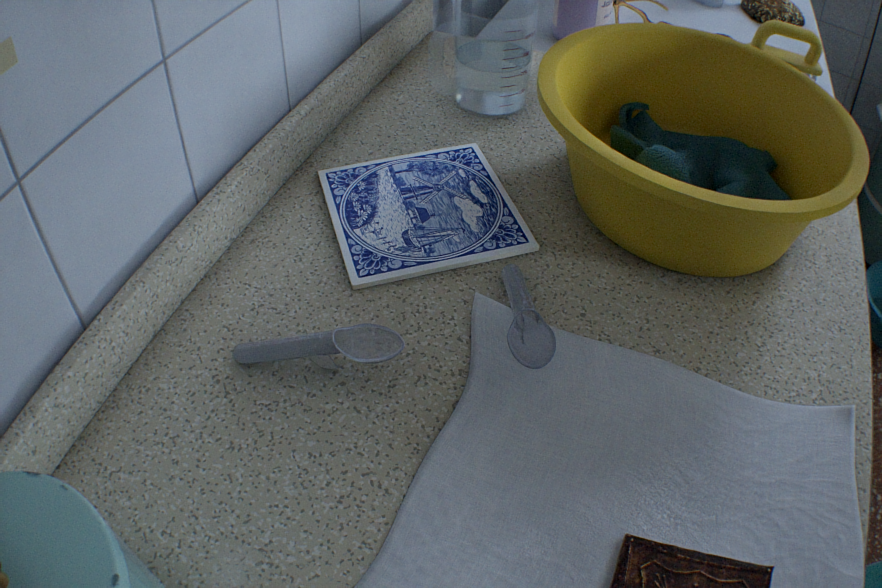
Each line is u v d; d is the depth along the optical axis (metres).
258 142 0.616
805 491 0.407
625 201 0.517
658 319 0.516
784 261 0.563
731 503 0.405
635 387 0.471
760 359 0.488
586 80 0.628
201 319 0.512
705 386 0.471
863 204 1.756
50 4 0.335
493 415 0.456
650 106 0.678
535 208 0.603
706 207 0.449
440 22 0.952
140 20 0.418
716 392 0.467
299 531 0.396
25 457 0.380
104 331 0.438
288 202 0.607
